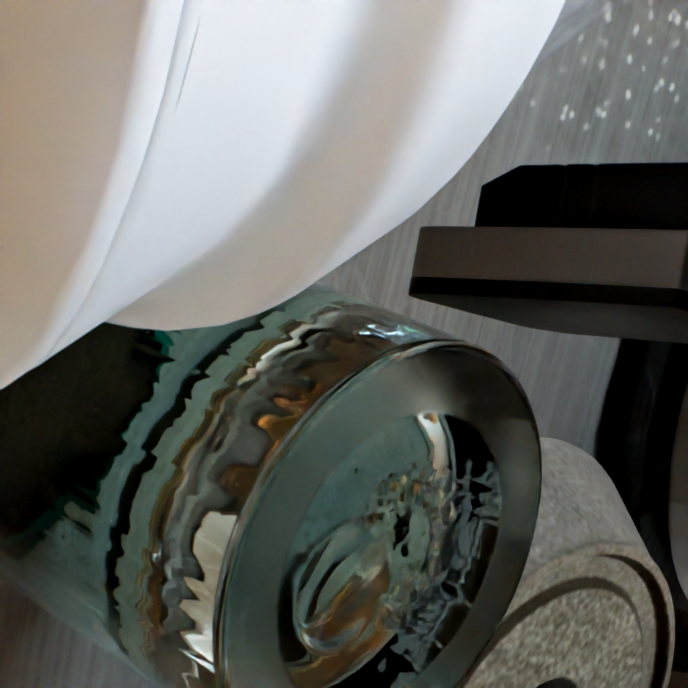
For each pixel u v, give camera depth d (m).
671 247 0.144
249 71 0.086
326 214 0.104
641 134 0.302
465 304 0.170
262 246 0.109
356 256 0.259
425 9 0.089
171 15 0.076
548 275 0.154
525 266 0.156
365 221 0.105
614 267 0.148
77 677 0.249
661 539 0.365
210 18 0.079
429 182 0.108
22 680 0.240
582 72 0.283
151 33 0.076
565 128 0.285
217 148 0.090
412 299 0.273
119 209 0.086
